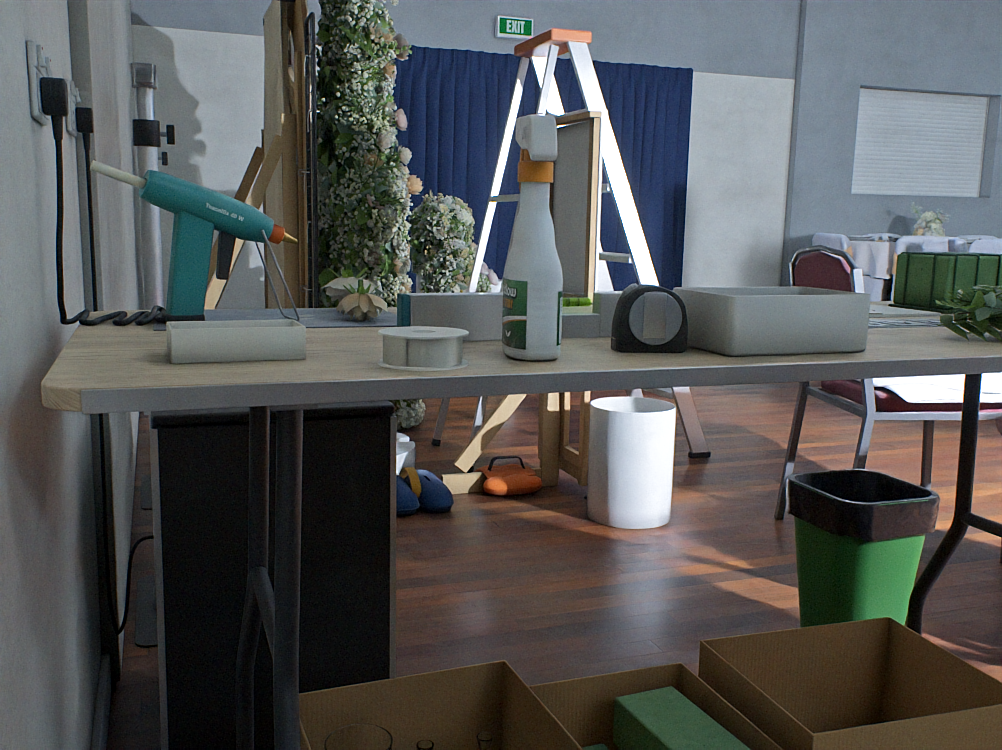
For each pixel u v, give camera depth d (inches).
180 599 56.34
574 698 58.37
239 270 311.09
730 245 371.73
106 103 83.25
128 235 138.69
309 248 162.72
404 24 316.32
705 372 34.48
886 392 96.85
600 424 107.99
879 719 66.76
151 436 54.27
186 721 57.64
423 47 315.40
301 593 58.78
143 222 77.99
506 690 55.89
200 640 57.13
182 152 299.65
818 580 74.64
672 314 37.16
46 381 28.55
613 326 37.97
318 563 58.83
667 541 104.01
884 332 46.51
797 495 75.28
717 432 158.90
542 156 33.34
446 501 112.22
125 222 125.99
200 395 28.63
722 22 355.23
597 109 129.10
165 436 54.56
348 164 156.31
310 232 162.47
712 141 361.79
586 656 76.17
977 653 78.51
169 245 302.71
